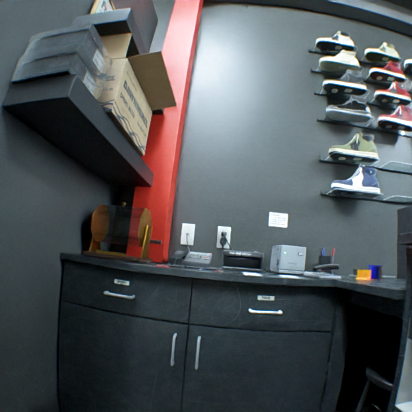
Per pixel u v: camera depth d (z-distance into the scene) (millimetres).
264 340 810
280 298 835
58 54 533
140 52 905
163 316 849
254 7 1679
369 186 1211
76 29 552
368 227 1301
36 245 754
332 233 1311
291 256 1056
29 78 534
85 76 596
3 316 586
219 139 1458
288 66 1538
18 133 624
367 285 609
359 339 1183
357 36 1577
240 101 1501
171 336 833
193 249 1345
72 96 532
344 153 1246
